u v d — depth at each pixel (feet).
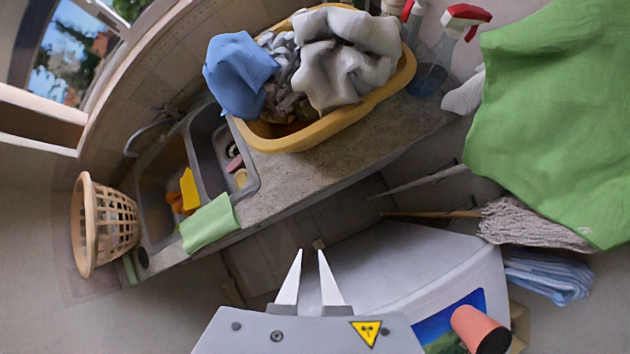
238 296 4.578
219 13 1.065
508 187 0.545
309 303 1.732
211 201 1.662
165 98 1.670
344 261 2.573
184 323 2.802
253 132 0.950
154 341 2.023
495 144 0.547
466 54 0.652
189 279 3.585
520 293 0.739
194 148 1.803
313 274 2.688
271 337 0.256
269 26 1.399
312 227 4.345
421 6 0.521
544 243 0.334
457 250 1.076
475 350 0.476
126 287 2.124
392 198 3.815
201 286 3.805
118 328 1.612
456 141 1.261
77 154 1.396
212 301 3.849
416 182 1.836
